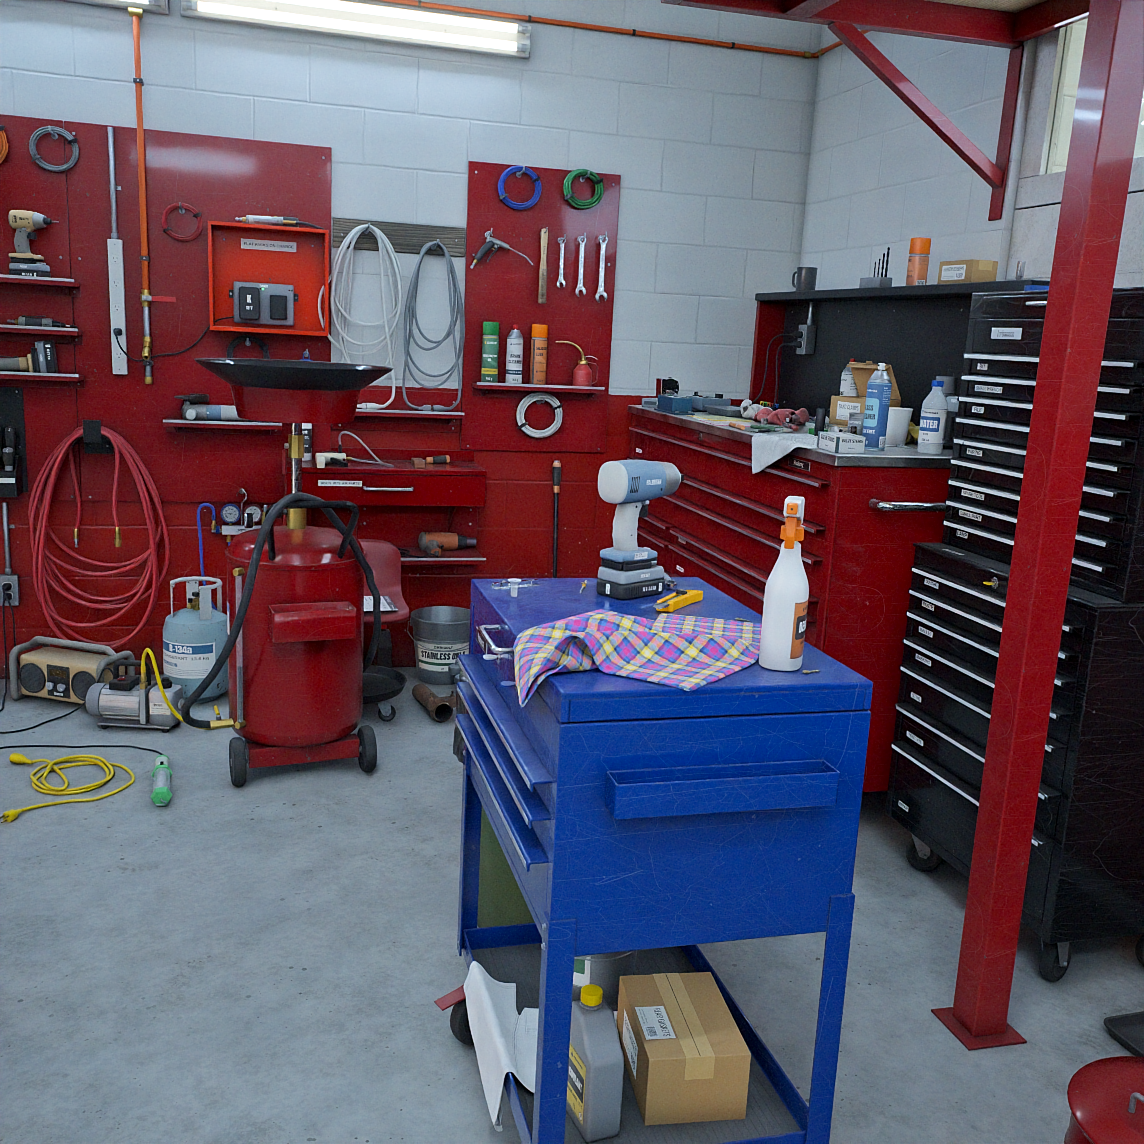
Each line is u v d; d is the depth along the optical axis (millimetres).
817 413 3518
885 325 3991
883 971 2645
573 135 4496
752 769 1606
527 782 1580
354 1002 2416
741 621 1941
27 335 4121
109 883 2865
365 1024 2343
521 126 4437
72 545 4334
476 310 4525
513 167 4413
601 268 4578
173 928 2671
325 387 3277
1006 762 2282
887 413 3149
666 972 2278
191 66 4093
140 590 4296
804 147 4756
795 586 1633
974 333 2893
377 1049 2266
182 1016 2342
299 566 3350
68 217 4089
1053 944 2623
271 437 4423
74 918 2695
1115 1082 1652
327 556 3400
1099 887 2535
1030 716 2261
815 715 1618
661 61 4525
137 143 4045
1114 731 2452
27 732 3844
